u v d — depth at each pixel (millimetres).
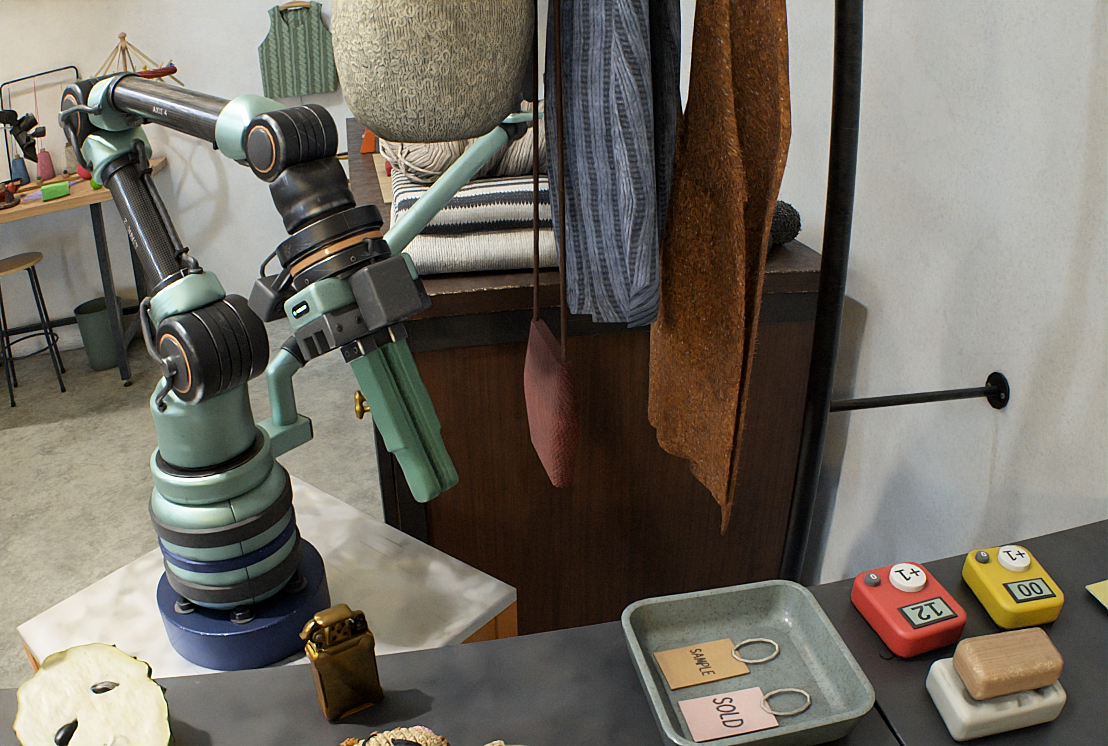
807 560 1429
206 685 495
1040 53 681
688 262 714
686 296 729
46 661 417
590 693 488
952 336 954
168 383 658
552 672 505
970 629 512
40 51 3107
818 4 1087
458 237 1047
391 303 495
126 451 2899
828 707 459
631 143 538
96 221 3032
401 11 493
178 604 778
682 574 1310
